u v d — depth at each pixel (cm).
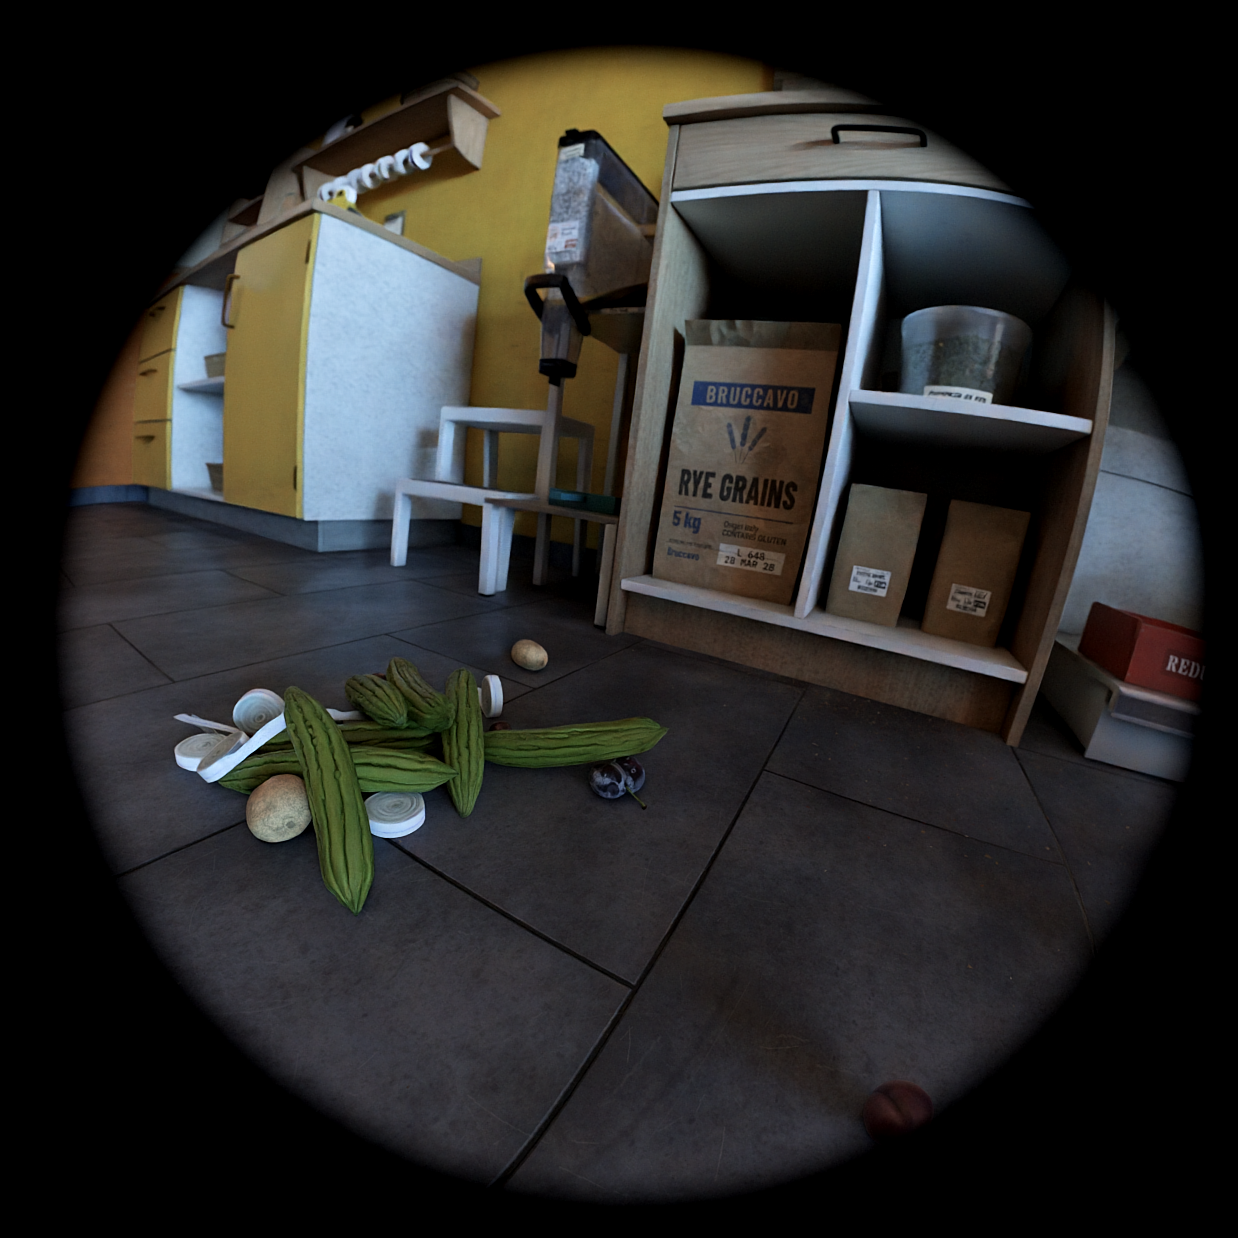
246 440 132.9
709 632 89.1
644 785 47.3
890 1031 25.1
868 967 29.6
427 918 29.5
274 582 98.7
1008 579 72.9
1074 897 36.3
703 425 87.2
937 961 30.2
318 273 112.2
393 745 44.2
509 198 147.4
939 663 72.9
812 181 65.1
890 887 37.1
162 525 148.1
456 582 120.0
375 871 32.3
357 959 25.8
